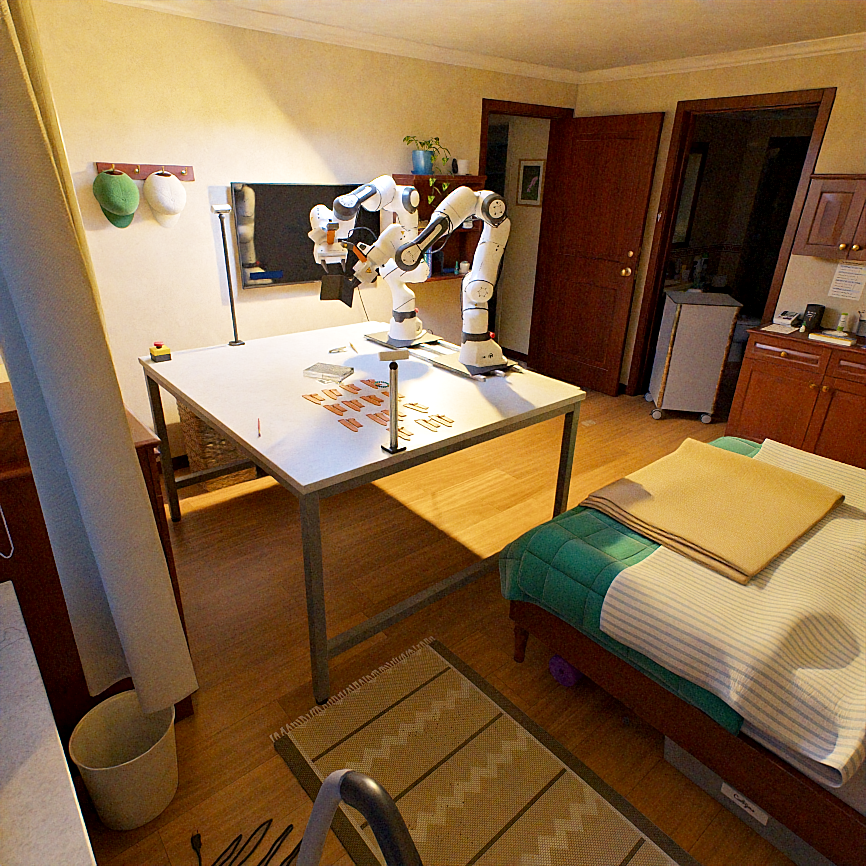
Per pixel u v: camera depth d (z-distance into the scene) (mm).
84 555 1076
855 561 1913
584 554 1879
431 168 3815
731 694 1487
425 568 2735
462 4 2769
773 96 3677
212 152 3132
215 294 3375
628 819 1708
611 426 4333
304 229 3524
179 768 1822
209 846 1623
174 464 3536
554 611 1940
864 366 3292
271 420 2084
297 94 3313
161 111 2932
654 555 1903
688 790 1800
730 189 5846
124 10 2727
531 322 5452
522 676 2170
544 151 5019
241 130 3188
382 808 725
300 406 2213
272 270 3479
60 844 688
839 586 1796
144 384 3289
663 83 4159
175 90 2942
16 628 991
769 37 3373
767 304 3969
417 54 3682
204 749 1879
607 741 1938
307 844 887
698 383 4311
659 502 2160
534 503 3297
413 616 2441
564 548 1915
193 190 3132
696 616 1614
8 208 750
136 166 2924
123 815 1627
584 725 1990
